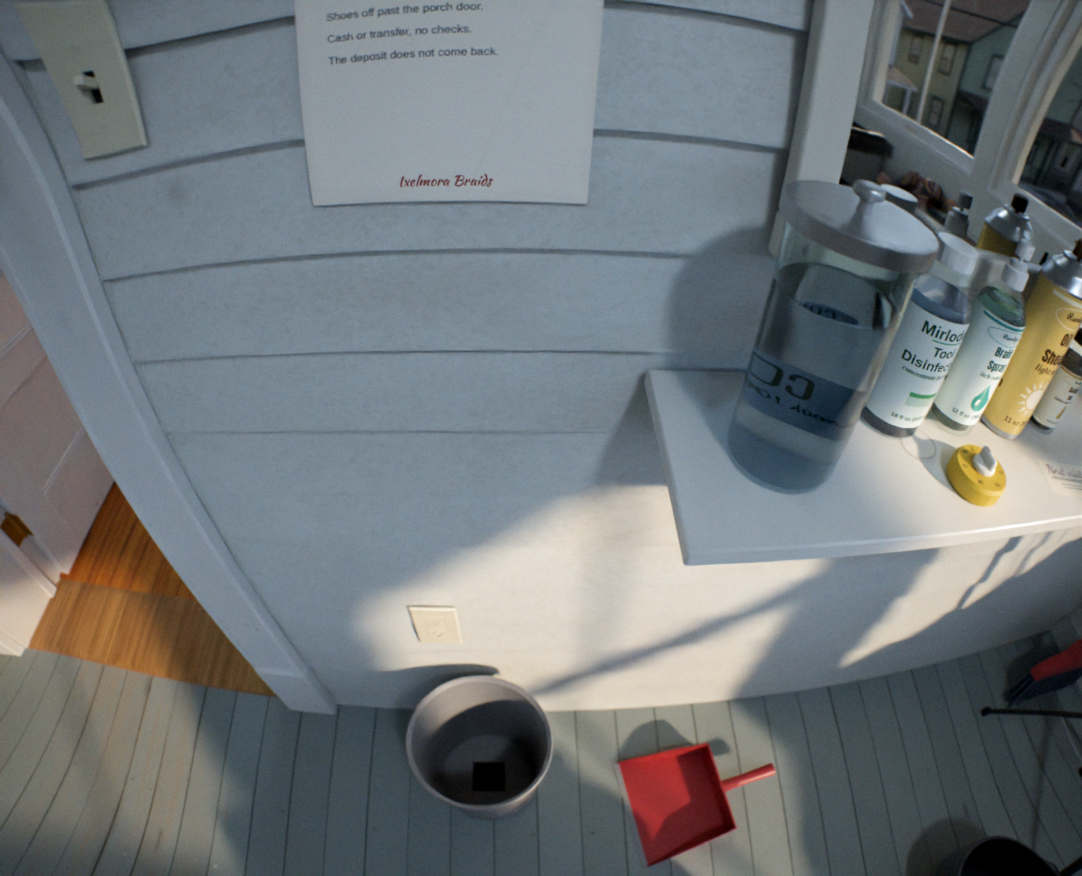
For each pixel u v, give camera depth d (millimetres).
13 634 1055
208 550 690
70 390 499
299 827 933
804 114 364
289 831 922
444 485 659
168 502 639
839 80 337
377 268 474
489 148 400
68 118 331
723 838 967
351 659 989
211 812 915
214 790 953
